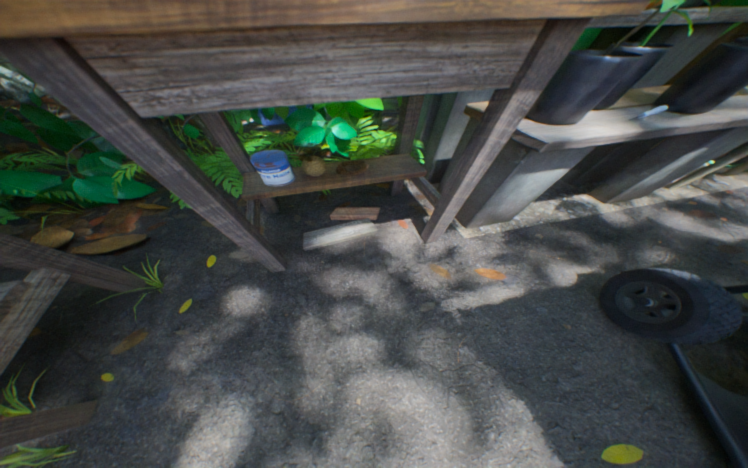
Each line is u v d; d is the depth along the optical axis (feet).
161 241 2.451
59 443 1.319
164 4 0.486
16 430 1.105
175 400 1.455
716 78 1.427
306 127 2.474
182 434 1.338
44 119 2.531
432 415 1.383
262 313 1.859
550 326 1.750
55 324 1.820
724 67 1.386
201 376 1.548
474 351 1.633
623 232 2.442
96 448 1.301
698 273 2.066
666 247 2.286
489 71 0.879
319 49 0.699
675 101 1.598
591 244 2.329
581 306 1.860
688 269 2.097
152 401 1.453
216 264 2.220
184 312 1.875
